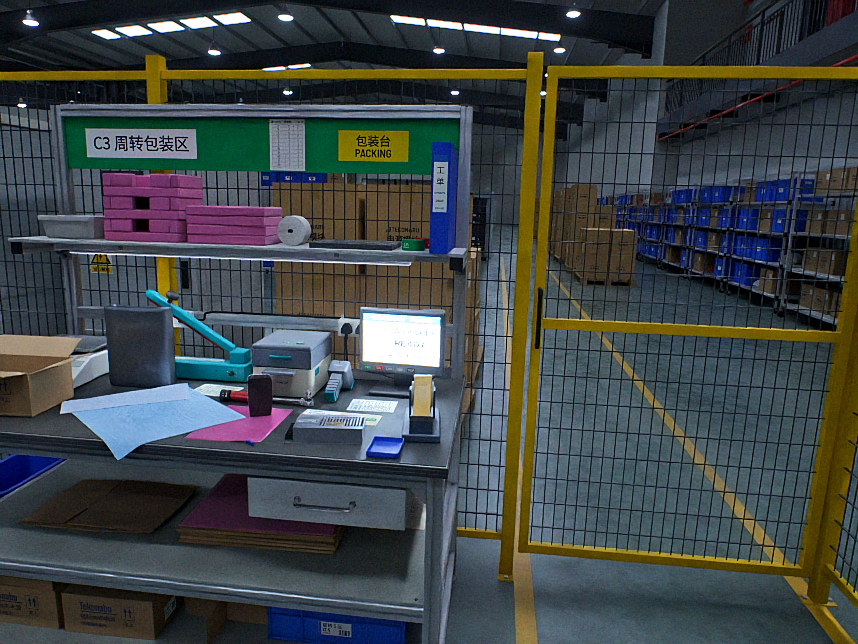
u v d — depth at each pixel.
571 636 1.973
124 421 1.609
